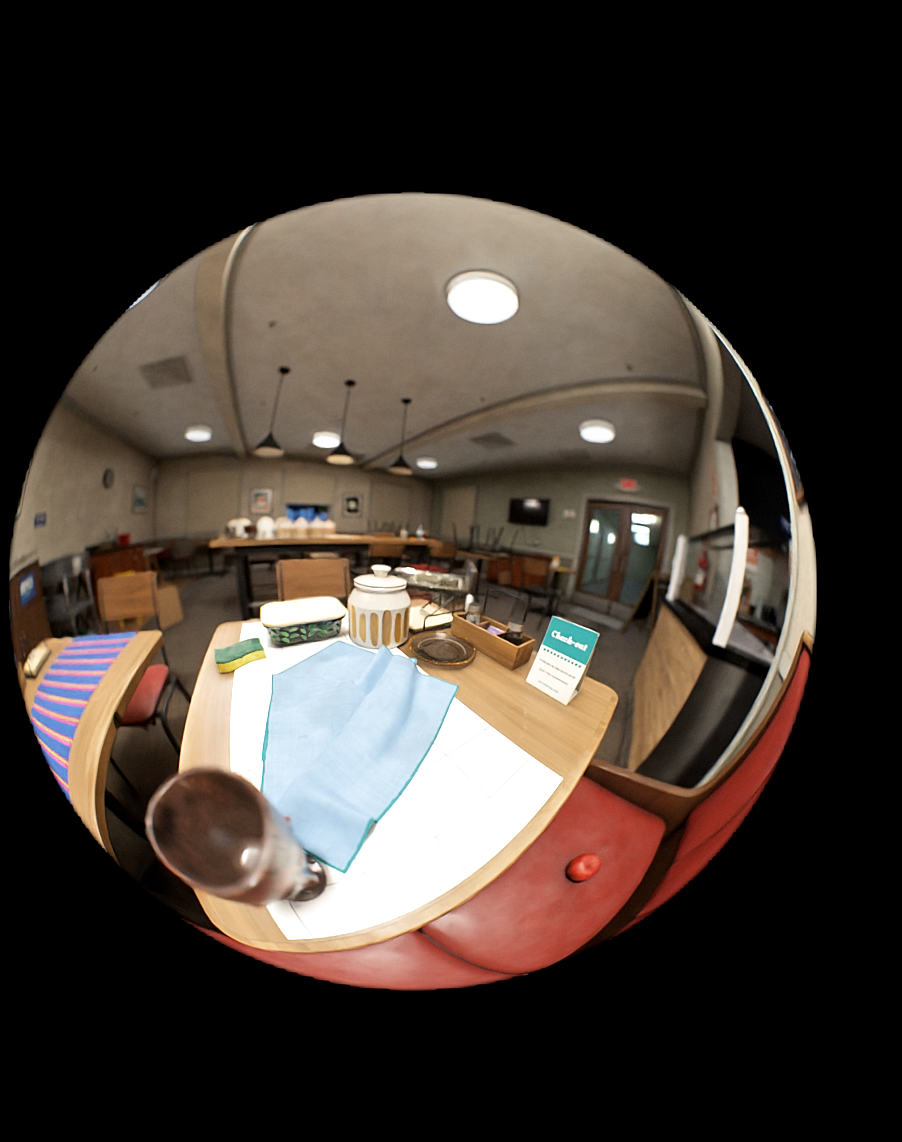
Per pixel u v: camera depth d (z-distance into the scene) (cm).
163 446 216.7
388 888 8.9
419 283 57.1
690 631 53.1
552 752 24.8
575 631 35.9
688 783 25.8
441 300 72.5
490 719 32.4
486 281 44.4
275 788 17.3
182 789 6.3
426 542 256.5
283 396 195.1
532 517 424.6
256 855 7.2
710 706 30.0
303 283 43.9
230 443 305.8
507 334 96.5
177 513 326.5
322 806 15.5
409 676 39.5
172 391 100.8
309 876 6.2
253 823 9.0
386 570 52.6
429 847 13.6
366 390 203.7
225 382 122.6
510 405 196.7
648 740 54.8
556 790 18.7
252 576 400.1
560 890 11.5
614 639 230.2
